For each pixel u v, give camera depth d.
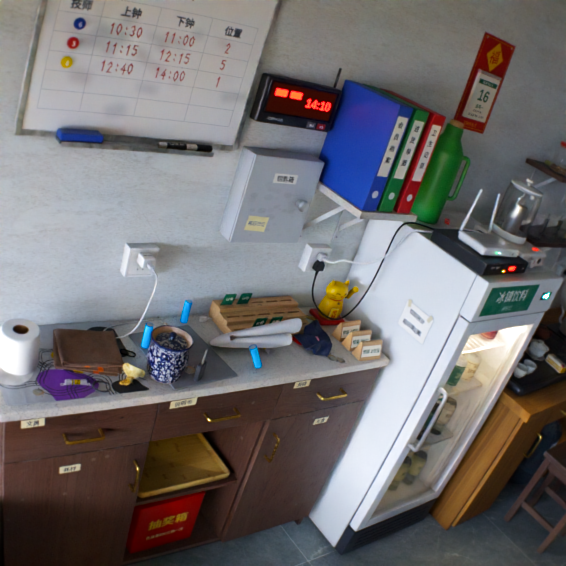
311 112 1.680
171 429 1.611
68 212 1.479
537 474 2.568
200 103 1.508
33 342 1.369
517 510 2.668
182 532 2.008
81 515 1.599
